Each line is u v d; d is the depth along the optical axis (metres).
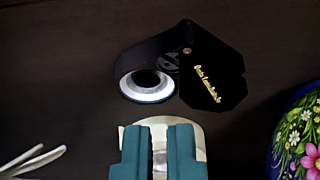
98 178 0.388
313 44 0.270
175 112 0.318
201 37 0.262
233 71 0.258
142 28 0.257
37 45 0.265
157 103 0.282
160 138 0.310
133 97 0.281
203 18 0.253
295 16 0.252
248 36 0.264
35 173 0.381
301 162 0.253
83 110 0.314
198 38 0.263
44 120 0.322
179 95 0.274
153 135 0.312
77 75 0.286
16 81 0.289
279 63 0.282
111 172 0.182
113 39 0.263
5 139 0.341
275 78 0.293
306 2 0.244
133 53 0.263
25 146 0.348
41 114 0.317
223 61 0.277
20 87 0.294
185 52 0.246
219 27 0.258
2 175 0.306
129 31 0.259
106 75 0.287
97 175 0.384
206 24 0.256
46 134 0.336
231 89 0.270
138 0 0.242
